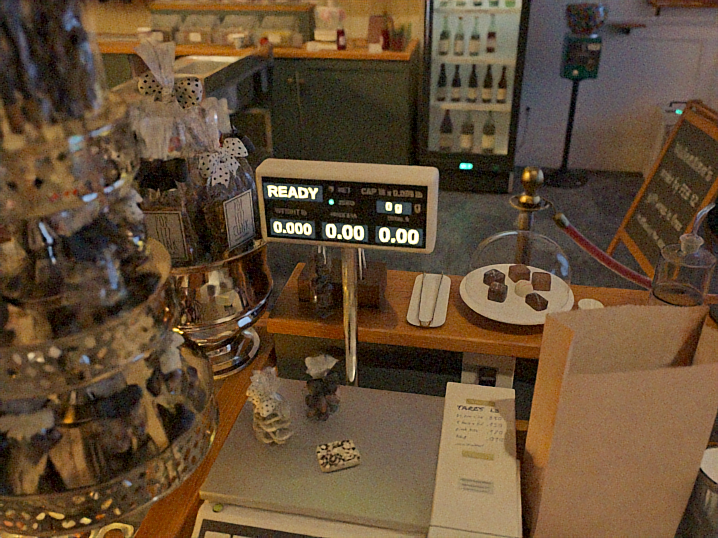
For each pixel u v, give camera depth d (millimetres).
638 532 855
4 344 608
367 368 1108
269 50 4093
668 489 816
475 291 1055
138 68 4455
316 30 4200
